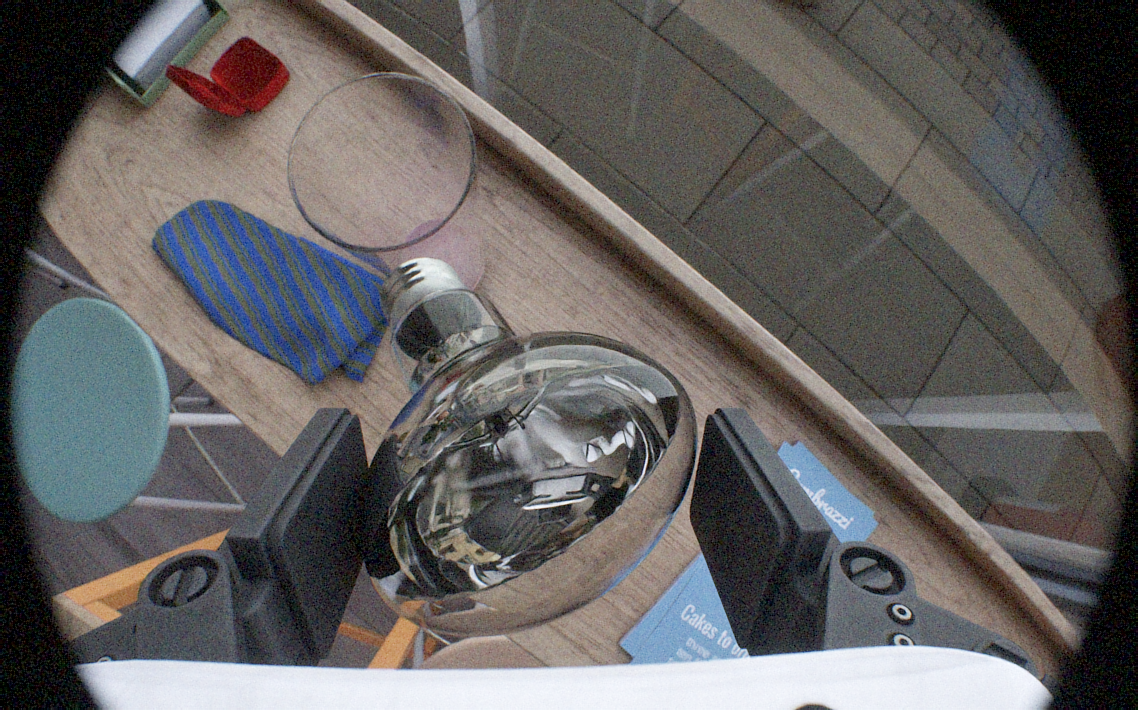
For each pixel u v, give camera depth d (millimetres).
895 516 393
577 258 380
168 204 356
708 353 385
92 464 573
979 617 397
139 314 351
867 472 392
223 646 52
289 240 356
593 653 370
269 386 358
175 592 59
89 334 578
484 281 373
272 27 367
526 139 350
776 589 77
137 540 1265
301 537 74
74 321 576
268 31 367
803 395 373
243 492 1298
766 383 388
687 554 378
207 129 360
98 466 574
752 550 82
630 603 373
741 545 87
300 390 360
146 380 584
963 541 381
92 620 355
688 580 372
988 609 398
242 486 1298
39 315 1257
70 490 568
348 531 94
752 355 377
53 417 571
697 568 373
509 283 375
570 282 379
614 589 373
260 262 358
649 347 382
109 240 350
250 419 356
